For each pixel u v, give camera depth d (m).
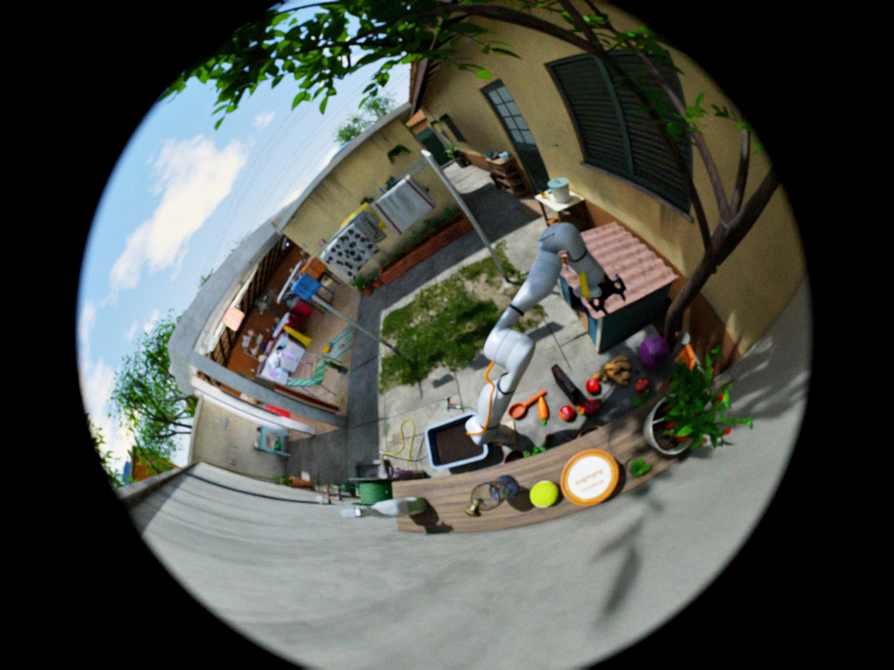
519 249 2.734
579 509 0.316
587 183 1.543
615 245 1.261
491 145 3.201
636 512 0.163
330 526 0.473
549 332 1.956
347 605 0.075
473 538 0.355
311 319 6.582
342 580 0.135
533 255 2.542
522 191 3.319
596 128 0.880
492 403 0.555
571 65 0.463
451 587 0.139
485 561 0.213
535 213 2.917
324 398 3.641
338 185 2.886
